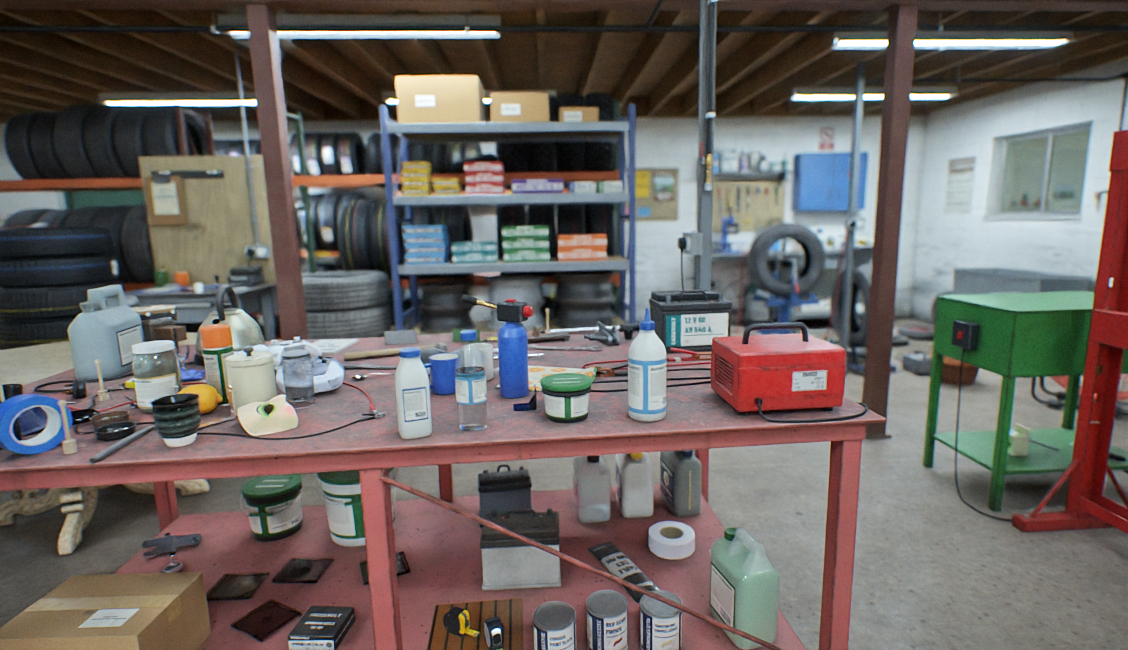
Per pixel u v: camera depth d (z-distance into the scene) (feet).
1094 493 8.103
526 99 11.755
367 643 5.218
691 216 22.894
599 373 5.630
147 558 6.612
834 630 4.654
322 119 21.335
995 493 8.533
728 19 12.291
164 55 14.462
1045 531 8.031
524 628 5.372
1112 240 7.400
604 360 6.136
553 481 9.830
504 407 4.668
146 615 4.700
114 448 3.885
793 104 21.693
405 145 12.875
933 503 8.856
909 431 11.769
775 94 19.984
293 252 10.310
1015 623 6.258
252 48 9.649
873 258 11.175
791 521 8.414
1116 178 7.325
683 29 10.449
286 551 6.702
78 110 13.155
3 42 13.058
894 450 10.847
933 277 22.624
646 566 6.288
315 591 5.966
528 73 18.025
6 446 3.742
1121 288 7.639
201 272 13.154
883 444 11.136
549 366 5.930
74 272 11.390
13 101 17.727
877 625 6.266
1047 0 10.227
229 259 13.141
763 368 4.277
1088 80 15.264
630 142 11.621
